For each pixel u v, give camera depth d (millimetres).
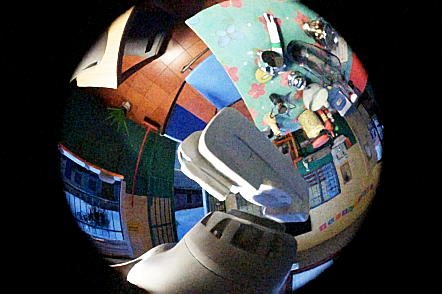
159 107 1070
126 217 572
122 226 446
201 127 557
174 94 964
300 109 392
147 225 758
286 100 345
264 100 349
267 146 102
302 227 1031
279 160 101
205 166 76
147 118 1152
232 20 96
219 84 532
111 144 735
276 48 146
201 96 1063
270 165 90
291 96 323
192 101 1106
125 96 739
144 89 781
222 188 72
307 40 88
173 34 381
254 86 291
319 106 266
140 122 1197
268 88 297
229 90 578
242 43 159
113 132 786
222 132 82
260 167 86
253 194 89
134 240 454
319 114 378
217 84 530
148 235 671
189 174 69
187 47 535
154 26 178
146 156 1222
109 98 622
